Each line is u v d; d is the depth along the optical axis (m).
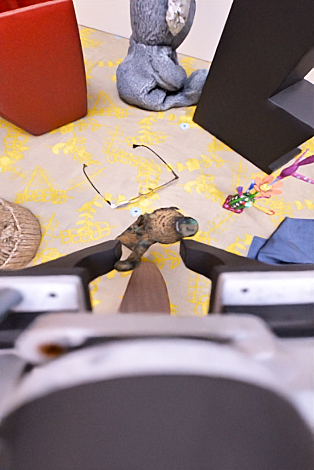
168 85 0.298
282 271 0.055
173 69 0.274
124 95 0.317
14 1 0.236
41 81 0.222
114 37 0.398
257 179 0.218
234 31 0.192
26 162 0.294
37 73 0.211
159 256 0.267
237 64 0.215
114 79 0.362
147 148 0.320
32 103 0.243
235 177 0.317
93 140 0.316
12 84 0.207
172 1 0.191
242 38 0.192
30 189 0.281
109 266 0.102
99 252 0.094
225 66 0.226
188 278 0.261
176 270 0.263
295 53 0.173
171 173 0.309
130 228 0.265
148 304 0.098
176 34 0.240
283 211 0.305
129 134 0.326
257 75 0.209
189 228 0.102
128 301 0.097
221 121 0.298
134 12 0.222
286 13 0.157
